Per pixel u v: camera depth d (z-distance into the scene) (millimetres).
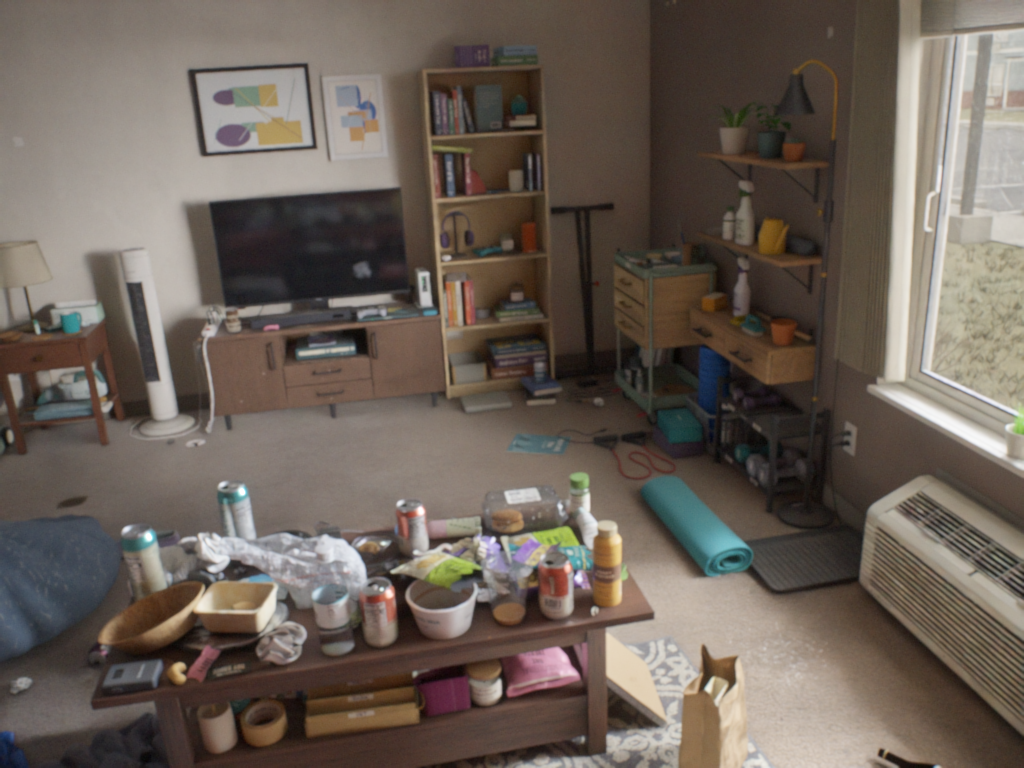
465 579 1621
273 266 4290
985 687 2119
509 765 2061
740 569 2851
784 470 3277
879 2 2463
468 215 4601
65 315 4004
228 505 1793
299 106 4247
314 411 4524
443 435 4122
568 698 2019
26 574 2433
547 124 4555
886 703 2204
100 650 2491
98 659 2492
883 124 2542
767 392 3509
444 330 4480
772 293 3515
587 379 4715
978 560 2274
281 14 4115
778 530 3098
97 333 4240
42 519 2990
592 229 4796
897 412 2762
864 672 2327
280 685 1843
